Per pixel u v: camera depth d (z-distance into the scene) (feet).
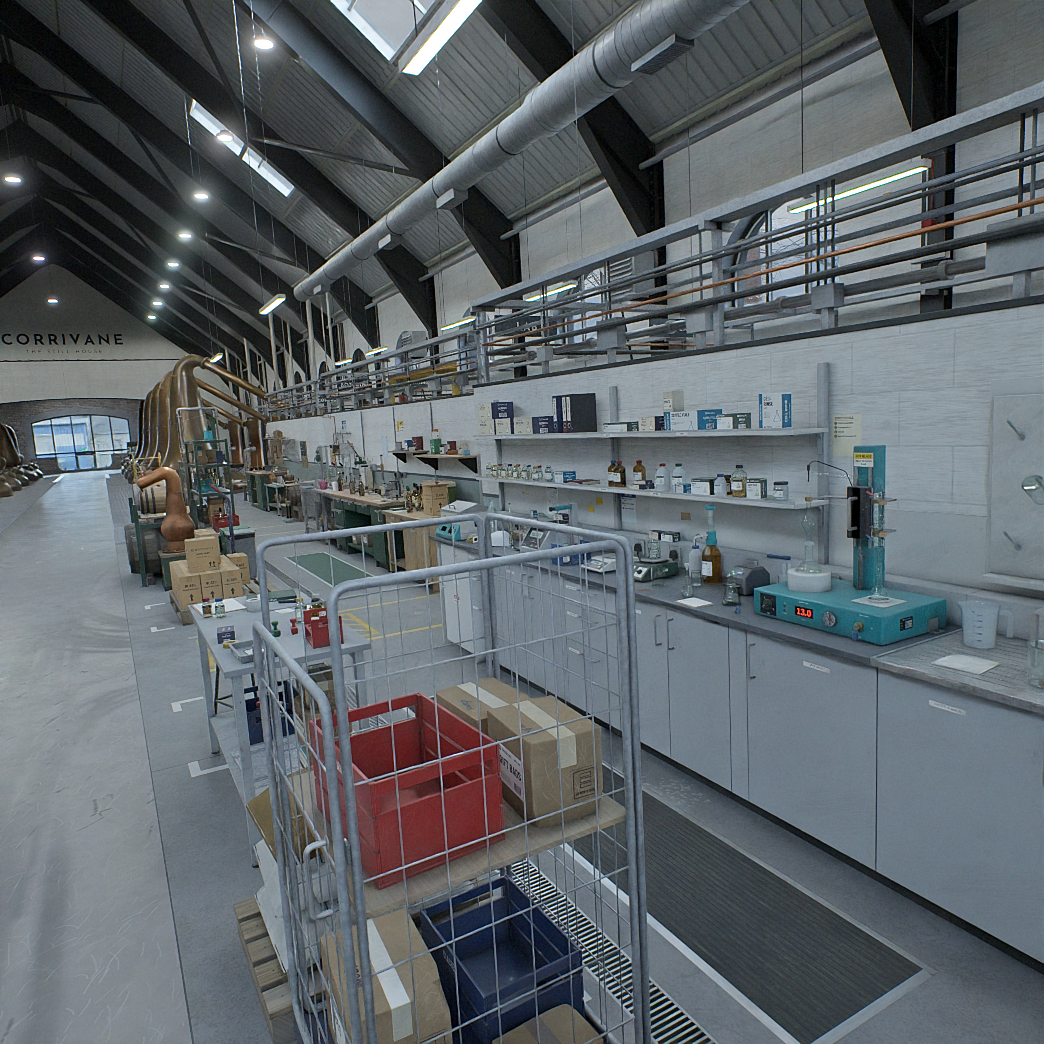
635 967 5.627
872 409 10.455
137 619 24.596
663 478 13.667
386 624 22.185
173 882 9.862
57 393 122.512
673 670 11.542
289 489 48.759
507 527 19.535
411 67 11.515
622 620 5.267
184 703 16.522
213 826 11.224
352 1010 4.512
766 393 11.338
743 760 10.427
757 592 10.276
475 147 31.141
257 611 12.718
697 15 20.051
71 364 123.111
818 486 11.200
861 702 8.626
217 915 9.129
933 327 9.571
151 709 16.269
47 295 120.924
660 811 10.908
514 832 5.361
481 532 7.138
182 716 15.753
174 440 75.894
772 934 8.233
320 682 10.948
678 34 20.888
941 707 7.777
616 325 15.283
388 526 6.676
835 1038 6.849
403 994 5.799
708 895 8.960
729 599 11.221
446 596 19.524
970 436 9.322
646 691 12.211
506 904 7.474
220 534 32.129
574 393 16.885
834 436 11.042
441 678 17.190
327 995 6.456
